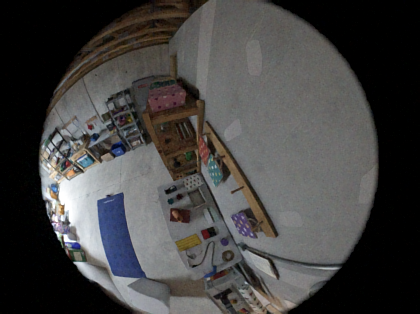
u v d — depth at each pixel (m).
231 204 0.664
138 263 0.894
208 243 0.829
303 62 0.074
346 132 0.057
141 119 2.126
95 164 1.768
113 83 1.057
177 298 0.569
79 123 0.997
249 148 0.344
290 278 0.152
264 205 0.338
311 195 0.153
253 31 0.103
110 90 1.123
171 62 1.276
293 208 0.209
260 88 0.208
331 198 0.099
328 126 0.092
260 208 0.337
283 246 0.243
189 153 1.136
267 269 0.317
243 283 0.407
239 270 1.043
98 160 1.787
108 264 0.590
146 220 1.431
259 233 0.403
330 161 0.102
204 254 0.754
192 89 0.679
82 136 1.259
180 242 0.803
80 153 1.206
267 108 0.218
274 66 0.137
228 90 0.330
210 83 0.421
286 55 0.094
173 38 0.660
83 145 1.247
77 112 0.795
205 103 0.557
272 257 0.290
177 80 0.972
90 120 1.203
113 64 0.742
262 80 0.189
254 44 0.134
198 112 0.599
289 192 0.220
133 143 2.163
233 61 0.233
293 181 0.204
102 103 1.192
